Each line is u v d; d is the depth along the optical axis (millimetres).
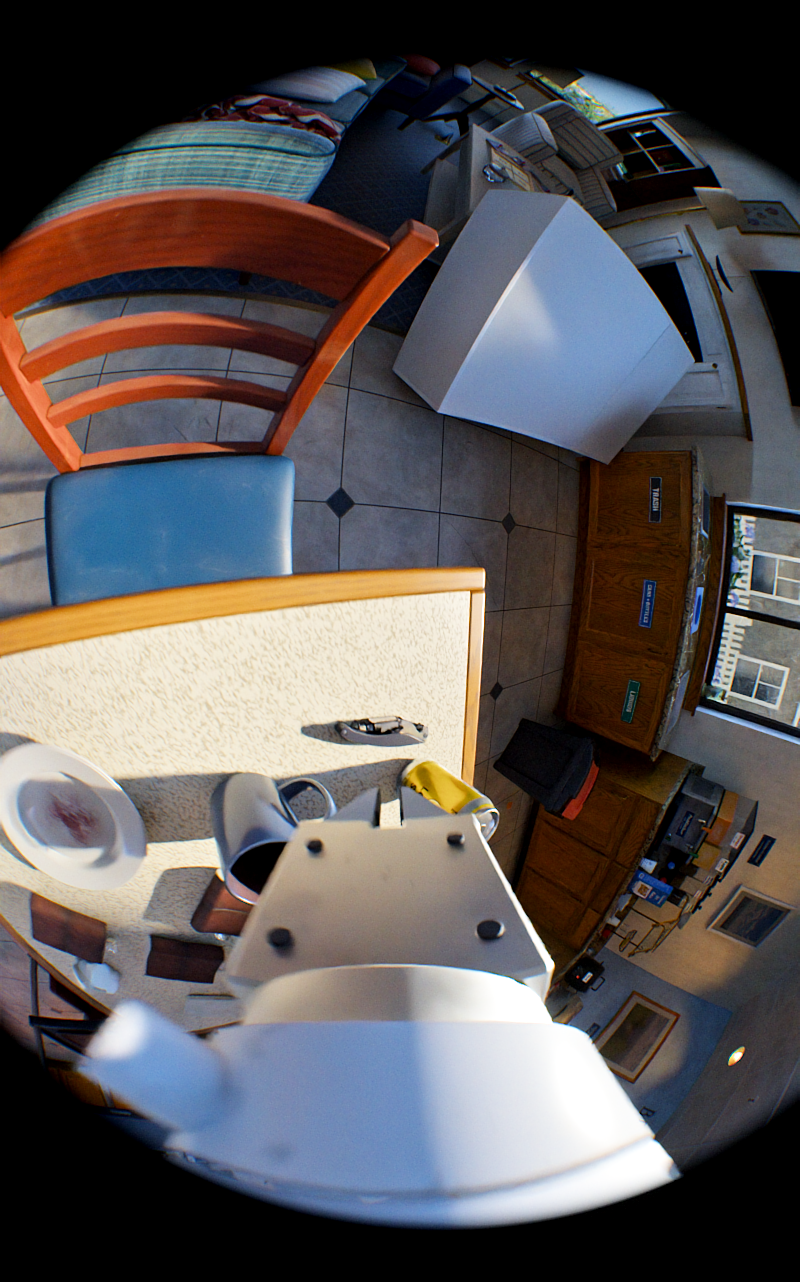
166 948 199
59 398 351
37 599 470
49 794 141
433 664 392
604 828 1722
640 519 1484
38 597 471
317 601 291
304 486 916
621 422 1234
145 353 478
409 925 62
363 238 126
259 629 263
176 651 220
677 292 972
